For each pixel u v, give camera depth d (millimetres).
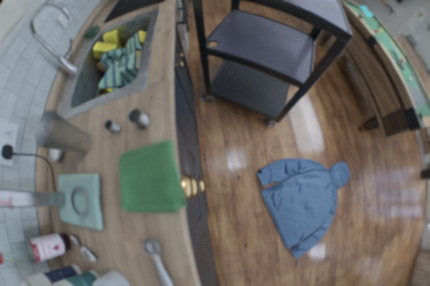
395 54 698
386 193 1203
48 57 305
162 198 322
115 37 516
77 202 309
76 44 458
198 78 1457
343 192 1228
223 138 1334
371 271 992
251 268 1106
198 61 1506
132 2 552
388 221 1124
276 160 1294
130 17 508
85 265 293
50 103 371
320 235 1123
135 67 481
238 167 1283
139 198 323
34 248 153
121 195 301
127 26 522
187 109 866
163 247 322
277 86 1225
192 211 551
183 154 566
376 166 1275
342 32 327
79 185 319
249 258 1127
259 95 1203
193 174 767
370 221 1147
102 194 345
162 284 280
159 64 425
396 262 952
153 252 312
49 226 301
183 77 785
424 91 612
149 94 402
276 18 1727
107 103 400
